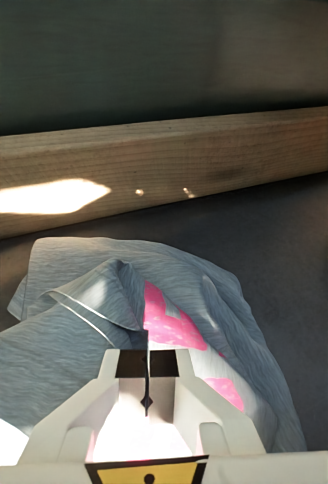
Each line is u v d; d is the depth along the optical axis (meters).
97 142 0.147
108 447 0.101
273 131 0.196
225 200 0.234
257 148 0.205
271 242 0.212
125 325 0.106
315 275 0.199
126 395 0.077
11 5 0.108
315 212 0.242
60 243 0.166
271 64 0.179
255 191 0.247
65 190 0.165
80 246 0.162
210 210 0.224
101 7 0.120
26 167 0.141
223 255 0.198
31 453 0.051
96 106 0.156
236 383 0.114
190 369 0.080
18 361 0.101
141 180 0.184
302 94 0.213
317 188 0.264
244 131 0.184
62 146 0.141
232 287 0.165
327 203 0.252
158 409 0.079
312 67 0.195
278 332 0.168
